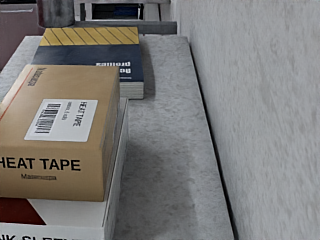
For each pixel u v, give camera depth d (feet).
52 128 1.072
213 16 1.698
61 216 1.016
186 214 1.258
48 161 1.018
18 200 1.063
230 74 1.362
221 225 1.218
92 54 2.088
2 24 14.183
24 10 13.815
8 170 1.035
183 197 1.322
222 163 1.488
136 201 1.307
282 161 0.841
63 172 1.028
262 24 0.990
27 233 1.005
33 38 2.520
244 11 1.169
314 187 0.678
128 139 1.587
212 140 1.709
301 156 0.738
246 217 1.130
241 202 1.191
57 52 2.114
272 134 0.910
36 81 1.302
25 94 1.230
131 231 1.201
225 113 1.442
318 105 0.665
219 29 1.562
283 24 0.837
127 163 1.472
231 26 1.346
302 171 0.732
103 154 1.034
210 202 1.301
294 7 0.774
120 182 1.335
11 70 2.132
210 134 1.762
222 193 1.336
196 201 1.306
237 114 1.257
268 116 0.941
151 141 1.586
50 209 1.036
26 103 1.184
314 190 0.677
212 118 1.714
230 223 1.226
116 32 2.356
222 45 1.502
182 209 1.276
